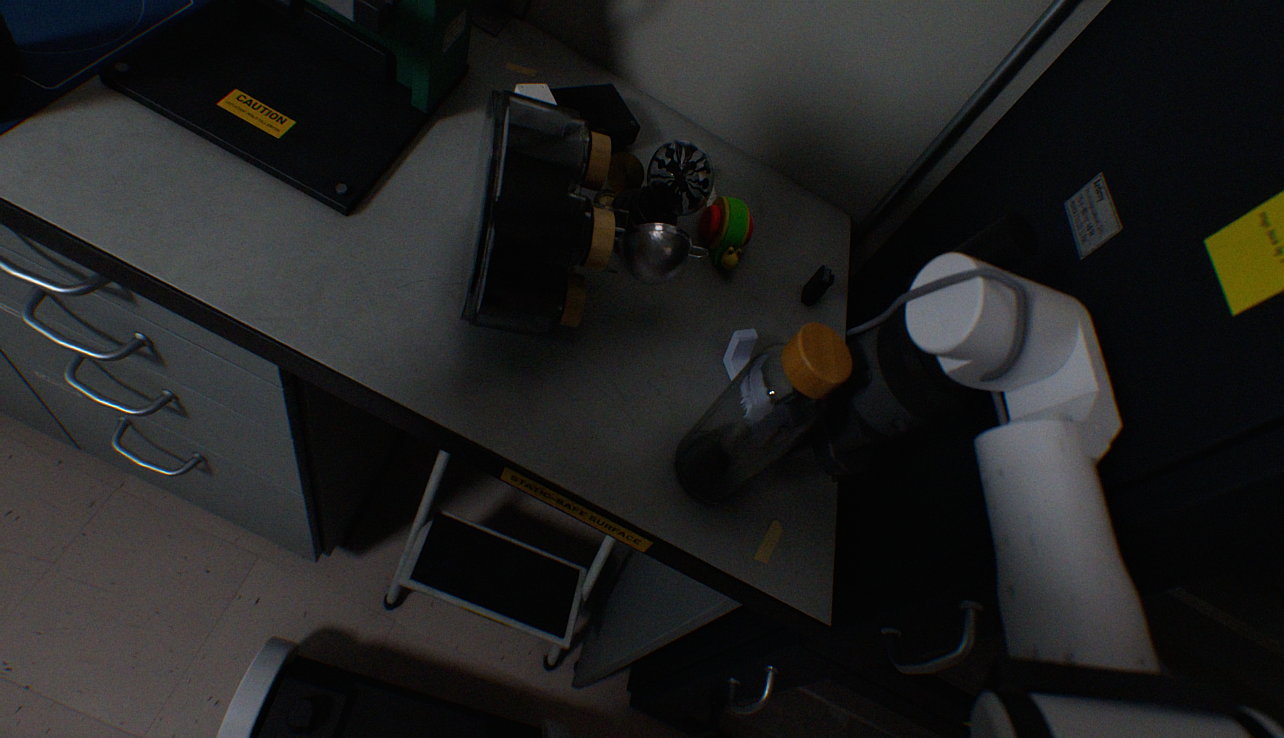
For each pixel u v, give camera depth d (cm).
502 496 146.4
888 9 77.5
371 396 54.7
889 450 72.4
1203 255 44.9
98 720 102.1
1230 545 40.6
